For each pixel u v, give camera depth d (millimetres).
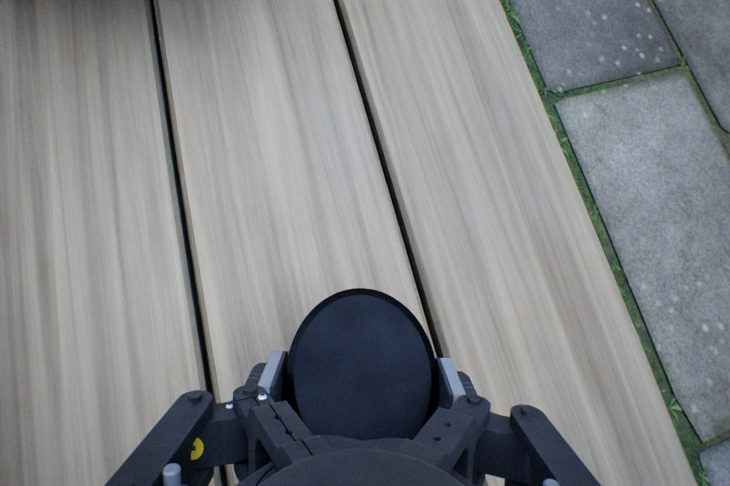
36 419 261
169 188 313
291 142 334
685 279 1195
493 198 338
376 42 370
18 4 344
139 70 338
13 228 293
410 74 364
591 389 303
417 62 368
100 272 291
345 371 209
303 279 304
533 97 371
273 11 368
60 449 258
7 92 321
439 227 326
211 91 339
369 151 339
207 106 335
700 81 1416
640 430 298
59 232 295
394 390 209
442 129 351
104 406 267
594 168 1269
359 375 209
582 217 342
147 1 360
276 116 339
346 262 311
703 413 1089
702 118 1372
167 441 150
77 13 347
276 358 214
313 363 209
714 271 1213
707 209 1272
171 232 304
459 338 304
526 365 303
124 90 332
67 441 260
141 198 308
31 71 328
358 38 369
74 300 284
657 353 1128
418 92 359
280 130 336
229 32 357
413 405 208
